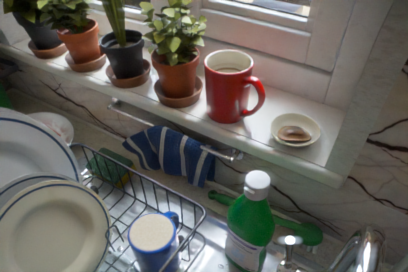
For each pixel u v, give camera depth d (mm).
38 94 836
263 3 2248
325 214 534
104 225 507
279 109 551
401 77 316
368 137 387
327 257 548
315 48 500
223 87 466
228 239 500
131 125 681
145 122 589
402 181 402
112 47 583
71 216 466
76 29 634
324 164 465
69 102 767
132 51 546
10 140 428
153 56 523
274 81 582
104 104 682
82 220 484
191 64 500
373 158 404
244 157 546
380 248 244
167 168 618
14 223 387
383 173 411
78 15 551
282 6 2209
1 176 443
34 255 432
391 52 306
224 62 508
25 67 767
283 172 518
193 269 549
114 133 750
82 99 721
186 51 502
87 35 588
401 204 429
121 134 735
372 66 325
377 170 413
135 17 670
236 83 461
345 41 461
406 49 298
